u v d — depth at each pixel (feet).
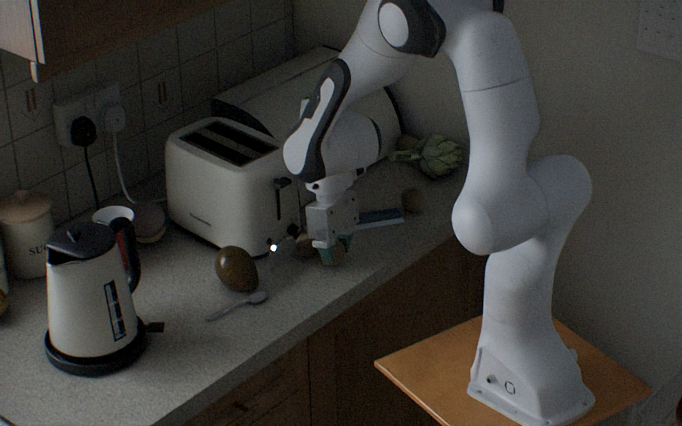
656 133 8.207
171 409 7.005
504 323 6.893
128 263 7.603
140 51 8.699
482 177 6.461
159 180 9.144
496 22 6.365
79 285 7.024
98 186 8.803
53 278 7.054
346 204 8.071
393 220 8.641
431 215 8.740
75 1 6.817
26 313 7.759
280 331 7.620
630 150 8.392
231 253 7.877
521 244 6.838
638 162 8.390
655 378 9.053
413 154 9.050
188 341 7.532
